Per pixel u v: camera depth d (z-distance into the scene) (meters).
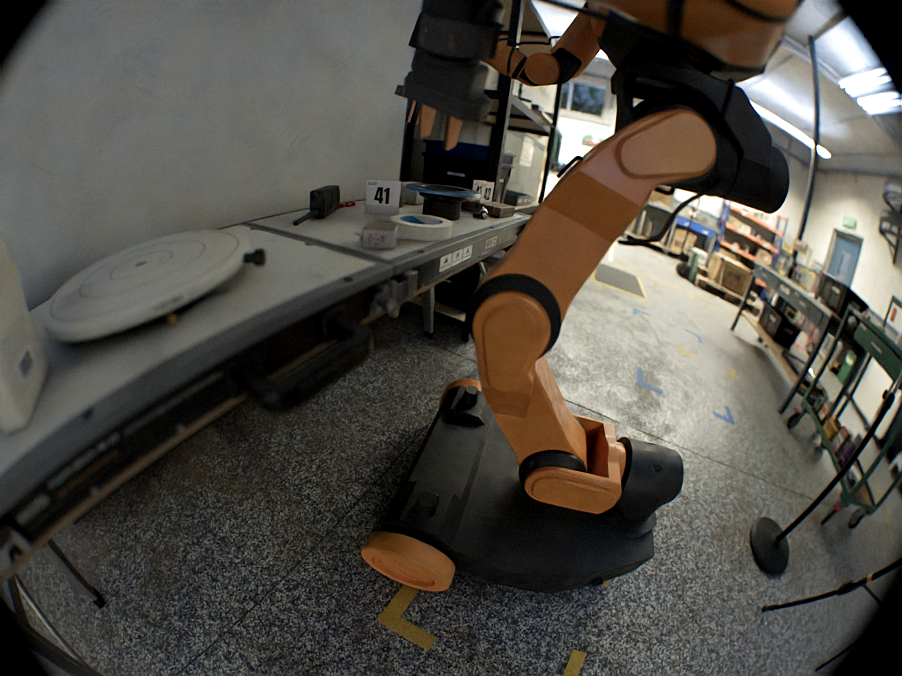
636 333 1.874
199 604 0.407
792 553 0.467
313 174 0.716
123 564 0.379
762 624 0.303
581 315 1.980
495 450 0.776
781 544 0.501
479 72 0.278
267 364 0.271
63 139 0.165
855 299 0.721
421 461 0.698
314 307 0.300
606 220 0.353
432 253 0.473
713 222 4.635
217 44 0.331
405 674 0.402
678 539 0.677
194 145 0.417
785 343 1.626
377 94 0.764
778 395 1.405
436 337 1.531
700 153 0.247
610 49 0.295
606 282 2.704
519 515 0.618
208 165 0.465
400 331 1.538
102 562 0.341
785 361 1.388
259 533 0.624
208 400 0.219
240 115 0.471
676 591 0.529
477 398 0.854
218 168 0.488
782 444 0.992
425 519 0.553
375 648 0.447
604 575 0.520
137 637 0.240
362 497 0.788
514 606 0.559
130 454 0.153
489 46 0.249
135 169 0.330
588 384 1.343
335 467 0.853
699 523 0.712
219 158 0.480
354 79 0.669
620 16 0.207
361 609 0.523
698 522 0.717
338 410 1.049
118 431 0.142
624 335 1.821
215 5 0.264
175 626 0.328
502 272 0.444
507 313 0.417
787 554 0.461
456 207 0.682
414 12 0.684
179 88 0.324
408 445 0.967
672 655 0.362
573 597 0.570
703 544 0.641
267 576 0.535
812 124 1.697
